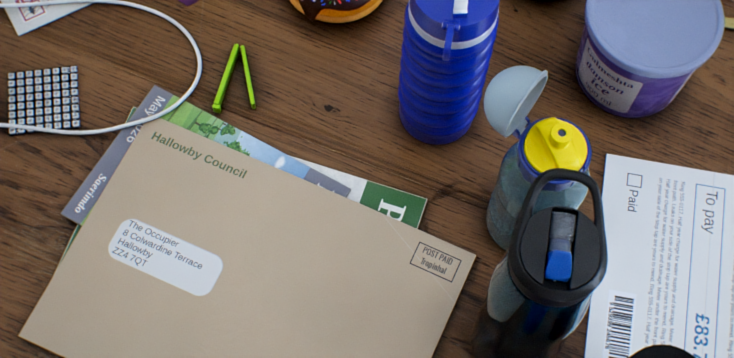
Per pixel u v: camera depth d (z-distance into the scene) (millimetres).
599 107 1057
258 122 1044
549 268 742
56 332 951
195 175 1010
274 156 1021
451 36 829
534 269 745
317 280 973
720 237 1008
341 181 1016
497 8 866
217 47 1075
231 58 1057
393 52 1078
